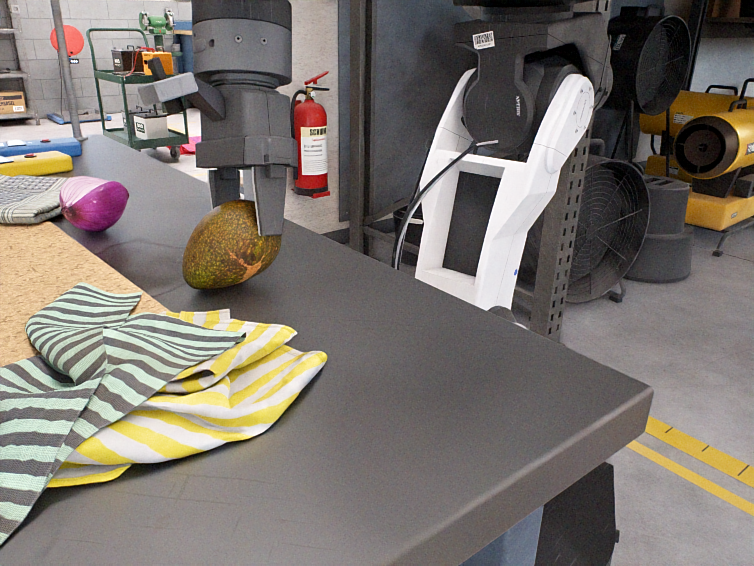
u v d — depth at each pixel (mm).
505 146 816
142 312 515
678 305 2469
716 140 2872
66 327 454
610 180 2346
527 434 375
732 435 1688
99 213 681
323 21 2623
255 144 517
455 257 873
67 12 6501
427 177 841
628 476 1528
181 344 439
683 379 1952
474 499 324
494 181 826
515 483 341
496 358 460
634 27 3201
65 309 489
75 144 1085
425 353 465
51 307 486
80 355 382
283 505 317
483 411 397
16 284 564
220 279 549
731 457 1600
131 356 388
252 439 367
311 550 291
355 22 2448
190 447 346
